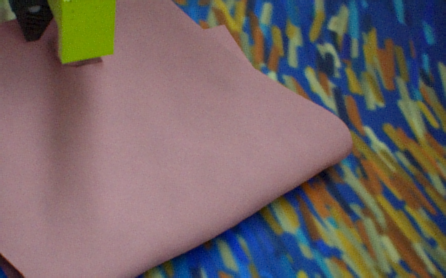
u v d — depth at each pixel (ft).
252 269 2.143
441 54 2.753
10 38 2.055
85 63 2.109
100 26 1.680
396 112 2.564
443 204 2.434
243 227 2.199
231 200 2.097
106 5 1.657
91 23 1.671
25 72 2.070
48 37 2.082
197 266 2.102
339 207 2.321
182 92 2.189
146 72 2.159
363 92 2.566
